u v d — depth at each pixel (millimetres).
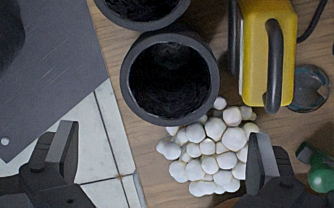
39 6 1572
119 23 566
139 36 611
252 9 558
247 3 577
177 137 644
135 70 624
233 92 691
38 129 1702
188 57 665
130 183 1776
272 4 569
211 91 590
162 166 728
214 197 743
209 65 580
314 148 708
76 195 201
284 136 711
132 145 718
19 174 220
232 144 625
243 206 201
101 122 1705
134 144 718
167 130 654
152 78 651
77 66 1631
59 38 1603
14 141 1717
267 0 581
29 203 221
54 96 1664
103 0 560
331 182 666
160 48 662
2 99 1670
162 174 732
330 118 701
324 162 700
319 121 703
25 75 1643
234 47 651
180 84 651
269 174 232
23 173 220
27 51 1618
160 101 628
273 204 203
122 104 699
